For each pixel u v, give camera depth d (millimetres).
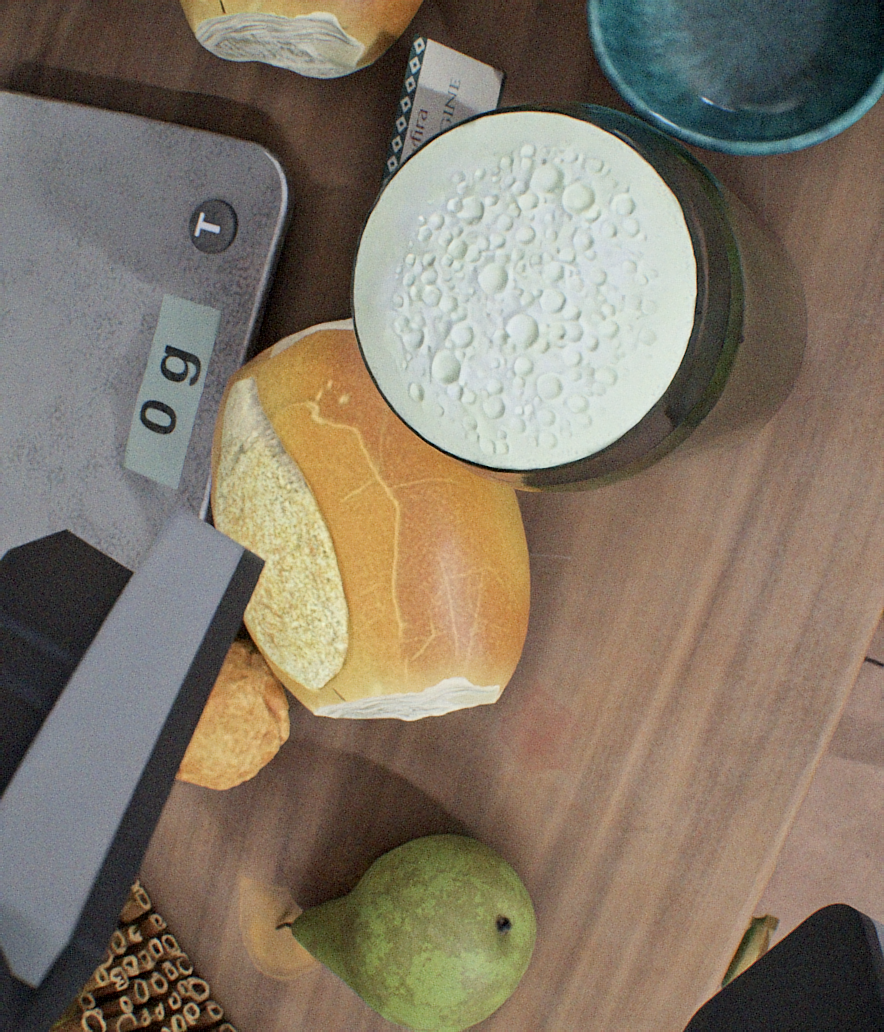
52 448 409
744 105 309
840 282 318
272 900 415
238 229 370
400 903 334
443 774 382
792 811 340
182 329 381
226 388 340
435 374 217
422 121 325
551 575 361
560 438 212
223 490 329
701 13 311
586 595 357
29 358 409
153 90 399
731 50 309
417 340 218
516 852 375
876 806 1179
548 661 364
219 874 423
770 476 332
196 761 369
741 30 307
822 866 1208
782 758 338
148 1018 400
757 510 334
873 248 313
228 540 74
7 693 58
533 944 349
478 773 377
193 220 373
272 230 365
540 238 206
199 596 67
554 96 344
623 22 306
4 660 59
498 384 212
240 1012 428
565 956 372
